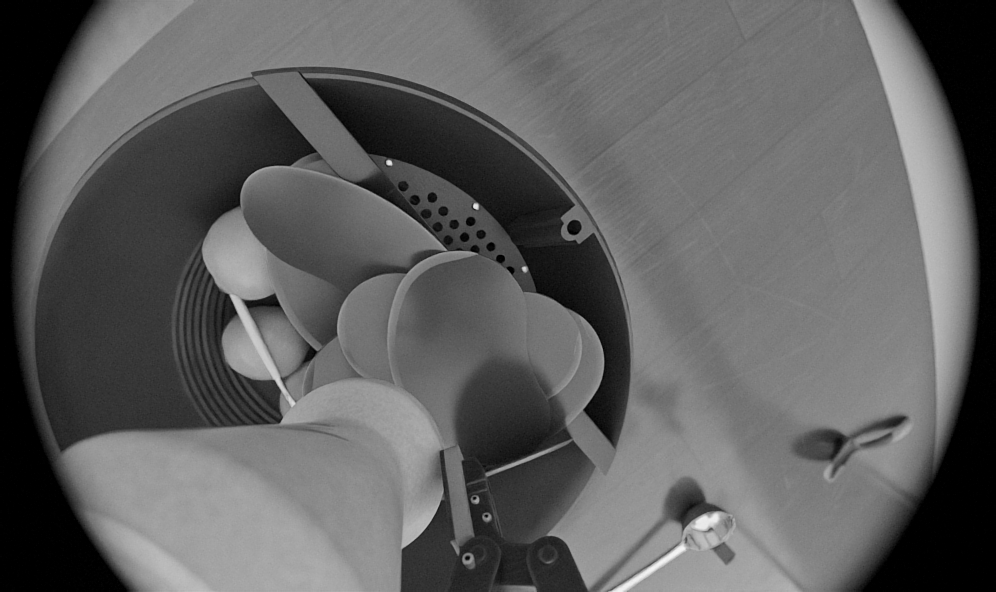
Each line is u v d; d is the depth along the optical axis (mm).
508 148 238
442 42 372
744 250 509
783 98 473
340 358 271
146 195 240
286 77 199
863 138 521
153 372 303
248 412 374
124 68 311
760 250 515
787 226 518
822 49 472
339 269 267
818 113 492
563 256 302
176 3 962
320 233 247
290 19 338
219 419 350
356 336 266
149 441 54
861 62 493
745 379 561
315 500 61
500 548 115
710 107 452
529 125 409
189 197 271
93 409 251
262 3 329
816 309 567
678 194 467
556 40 396
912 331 654
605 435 315
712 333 526
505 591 107
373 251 251
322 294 283
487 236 328
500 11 378
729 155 472
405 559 344
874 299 600
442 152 278
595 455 300
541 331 268
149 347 299
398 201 251
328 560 53
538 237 273
